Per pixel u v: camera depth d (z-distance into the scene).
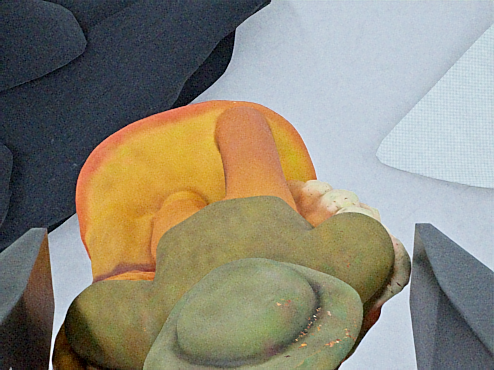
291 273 0.100
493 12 0.506
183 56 0.460
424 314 0.119
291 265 0.107
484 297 0.108
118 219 0.152
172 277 0.113
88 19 0.477
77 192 0.158
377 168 0.480
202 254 0.113
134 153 0.156
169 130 0.156
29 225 0.443
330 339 0.097
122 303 0.113
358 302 0.101
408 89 0.493
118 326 0.113
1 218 0.431
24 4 0.466
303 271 0.106
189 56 0.460
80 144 0.451
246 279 0.100
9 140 0.458
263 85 0.493
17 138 0.458
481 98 0.488
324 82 0.494
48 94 0.464
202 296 0.100
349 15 0.505
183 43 0.460
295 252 0.112
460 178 0.474
